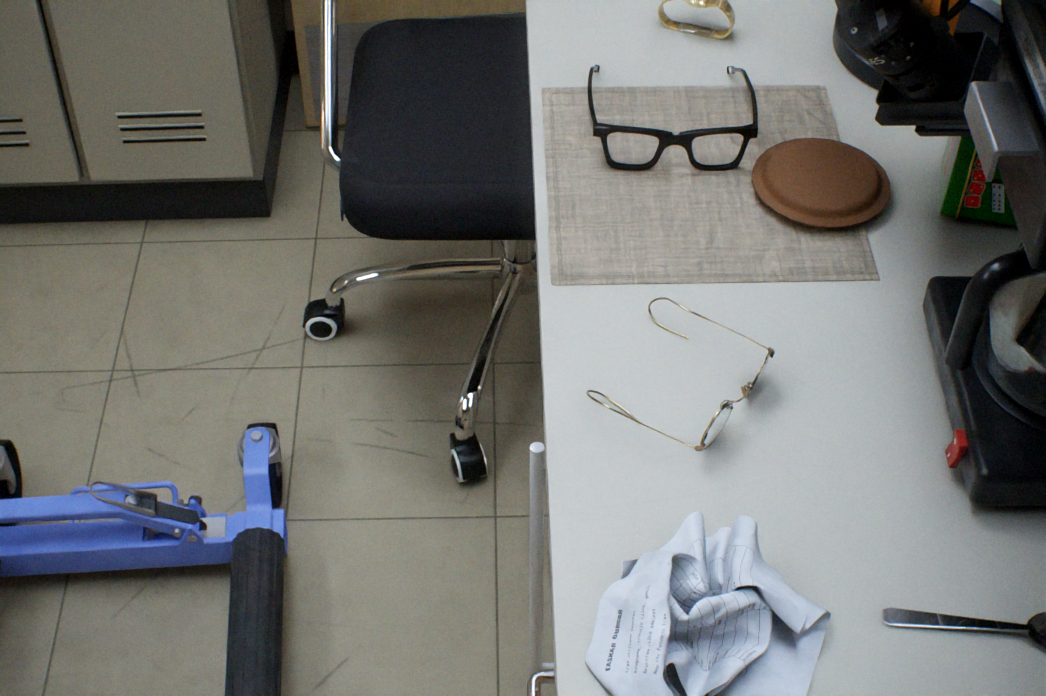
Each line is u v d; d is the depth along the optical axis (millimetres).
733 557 951
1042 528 1022
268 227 2641
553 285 1190
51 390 2370
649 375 1122
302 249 2600
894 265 1207
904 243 1226
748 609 944
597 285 1190
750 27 1442
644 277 1195
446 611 2082
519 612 2082
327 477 2248
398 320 2479
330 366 2407
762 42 1425
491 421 2326
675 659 920
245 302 2509
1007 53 949
